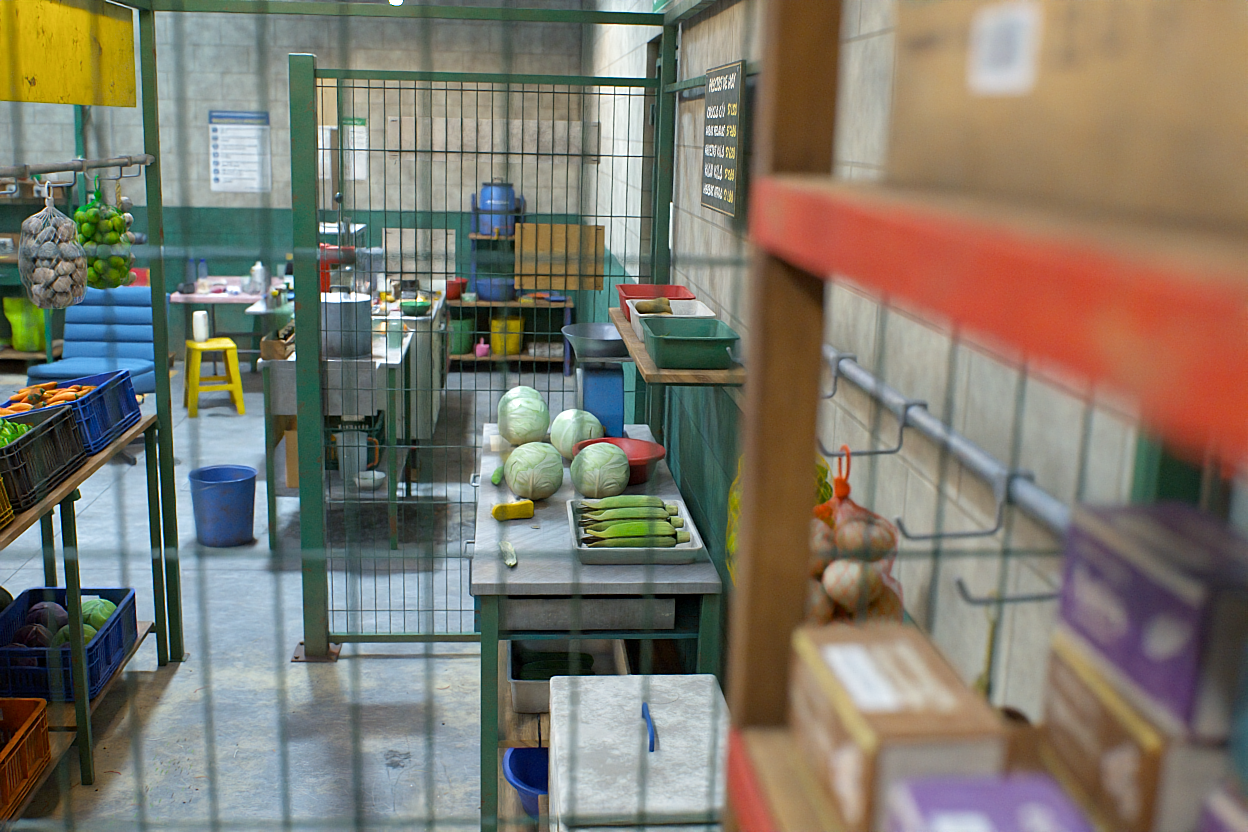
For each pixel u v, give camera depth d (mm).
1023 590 1366
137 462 6930
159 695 4128
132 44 3883
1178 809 588
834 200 518
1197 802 587
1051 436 1300
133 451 7156
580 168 9729
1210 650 564
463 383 9318
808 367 710
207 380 8322
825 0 668
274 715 4018
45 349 9301
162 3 3937
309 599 4417
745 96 801
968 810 515
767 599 738
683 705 2579
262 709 4056
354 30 9443
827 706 643
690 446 3844
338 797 3538
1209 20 350
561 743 2404
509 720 3007
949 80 543
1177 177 367
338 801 3517
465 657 4509
